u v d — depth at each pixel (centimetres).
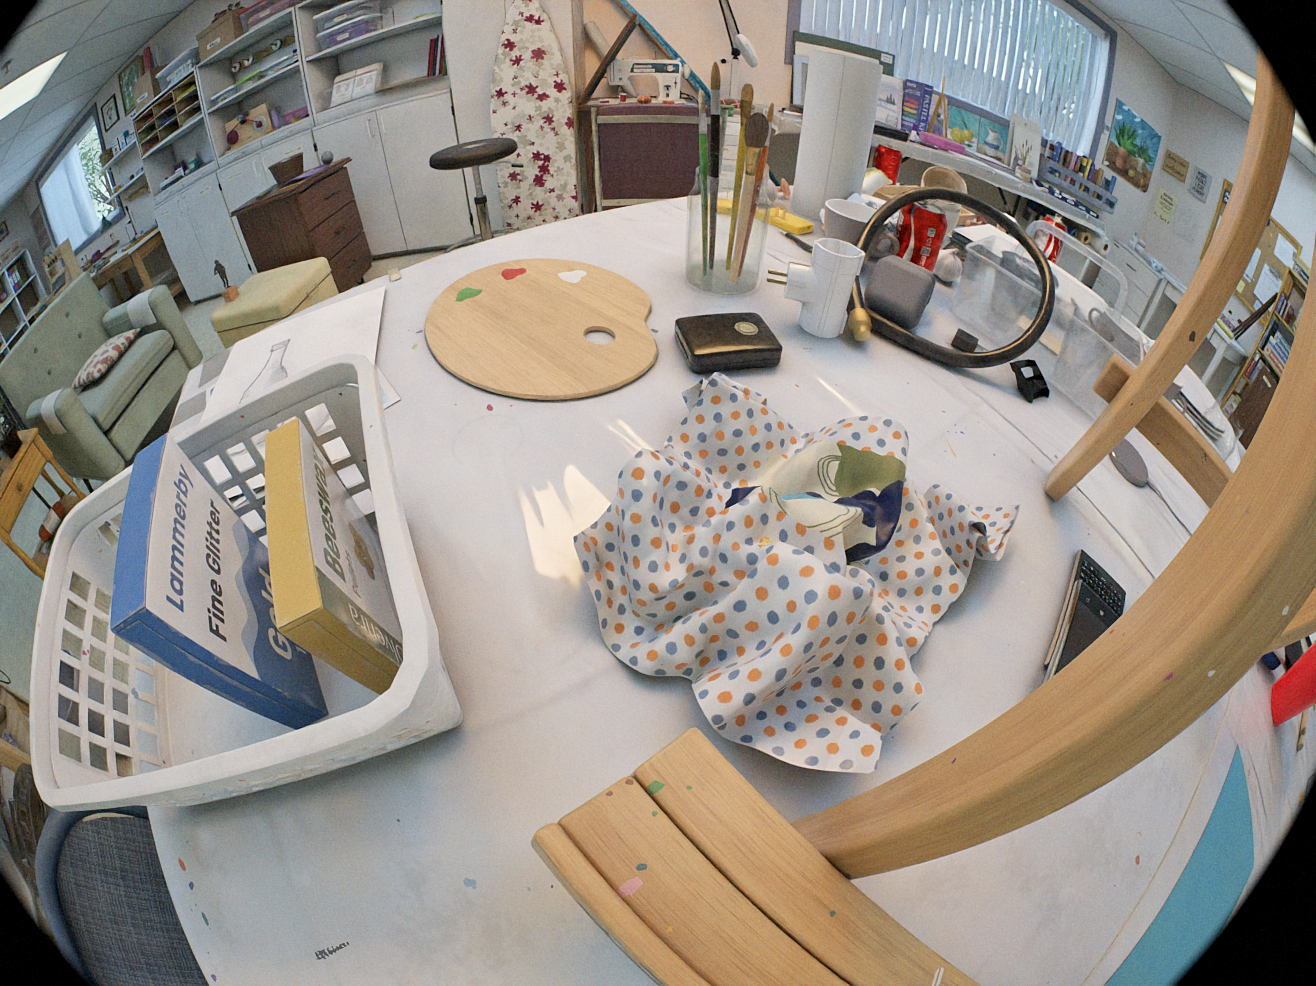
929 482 30.2
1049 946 7.3
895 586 24.2
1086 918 7.3
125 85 101.7
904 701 17.7
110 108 107.9
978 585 24.4
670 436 30.1
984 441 32.9
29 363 71.6
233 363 42.1
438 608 24.6
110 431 99.7
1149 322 168.1
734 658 20.2
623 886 9.5
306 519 15.5
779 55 171.4
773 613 19.0
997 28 124.7
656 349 39.3
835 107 50.4
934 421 34.4
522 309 44.3
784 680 17.1
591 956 12.7
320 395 21.7
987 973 7.9
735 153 178.4
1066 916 8.3
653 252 54.1
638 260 52.6
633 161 122.4
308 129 165.0
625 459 31.9
